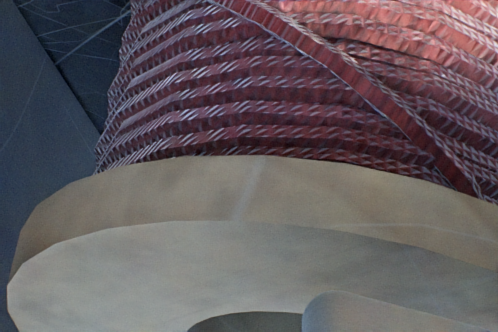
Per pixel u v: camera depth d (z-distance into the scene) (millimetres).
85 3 181
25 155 186
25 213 186
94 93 203
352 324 65
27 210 186
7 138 180
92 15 183
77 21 185
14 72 182
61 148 198
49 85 194
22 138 185
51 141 195
